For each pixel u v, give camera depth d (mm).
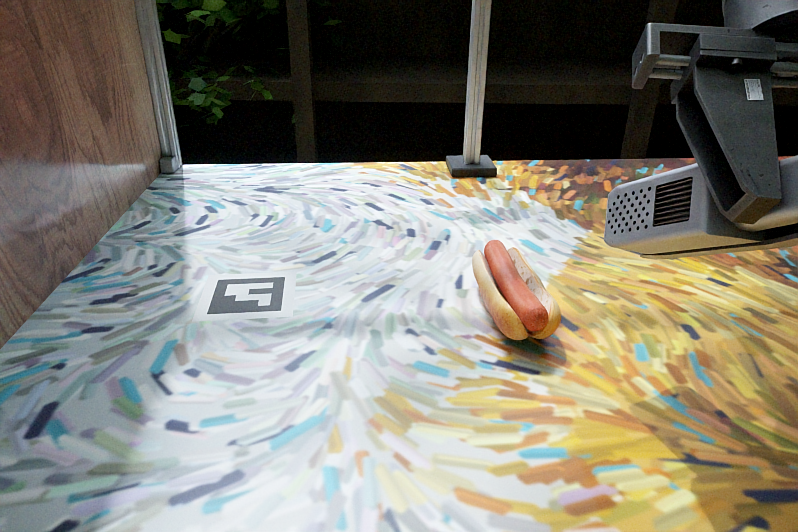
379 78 3326
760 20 295
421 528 298
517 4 3906
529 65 3765
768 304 496
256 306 487
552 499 315
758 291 516
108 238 605
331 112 4240
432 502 313
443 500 314
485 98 3227
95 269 545
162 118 779
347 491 319
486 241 604
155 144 772
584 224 645
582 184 760
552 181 770
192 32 3689
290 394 389
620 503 313
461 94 3221
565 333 455
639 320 473
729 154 274
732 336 453
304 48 3042
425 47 4042
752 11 301
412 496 316
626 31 3962
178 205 687
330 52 4056
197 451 344
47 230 501
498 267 482
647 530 299
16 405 379
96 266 550
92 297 500
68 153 541
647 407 381
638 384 401
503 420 369
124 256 569
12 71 457
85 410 375
